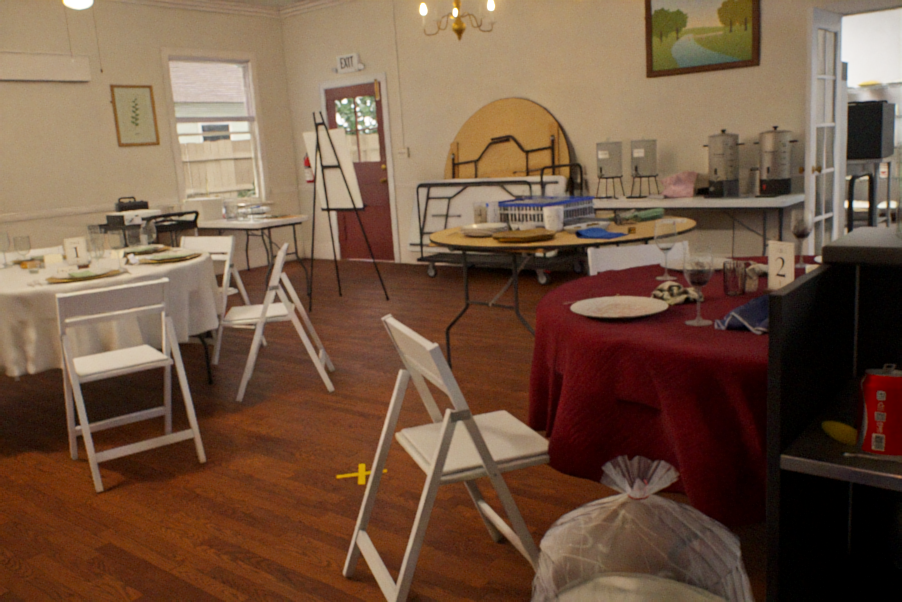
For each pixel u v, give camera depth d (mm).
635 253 3461
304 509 2888
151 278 3815
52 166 7653
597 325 2122
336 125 9422
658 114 6888
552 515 2713
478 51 7931
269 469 3284
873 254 1178
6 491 3232
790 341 1070
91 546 2708
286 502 2957
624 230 4267
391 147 8892
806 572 1222
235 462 3385
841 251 1205
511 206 4780
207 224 7207
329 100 9379
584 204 4881
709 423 1757
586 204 4896
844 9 5830
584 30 7173
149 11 8316
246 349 5414
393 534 2654
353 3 8851
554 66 7432
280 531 2729
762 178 6037
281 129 9760
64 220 7778
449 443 1980
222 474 3263
